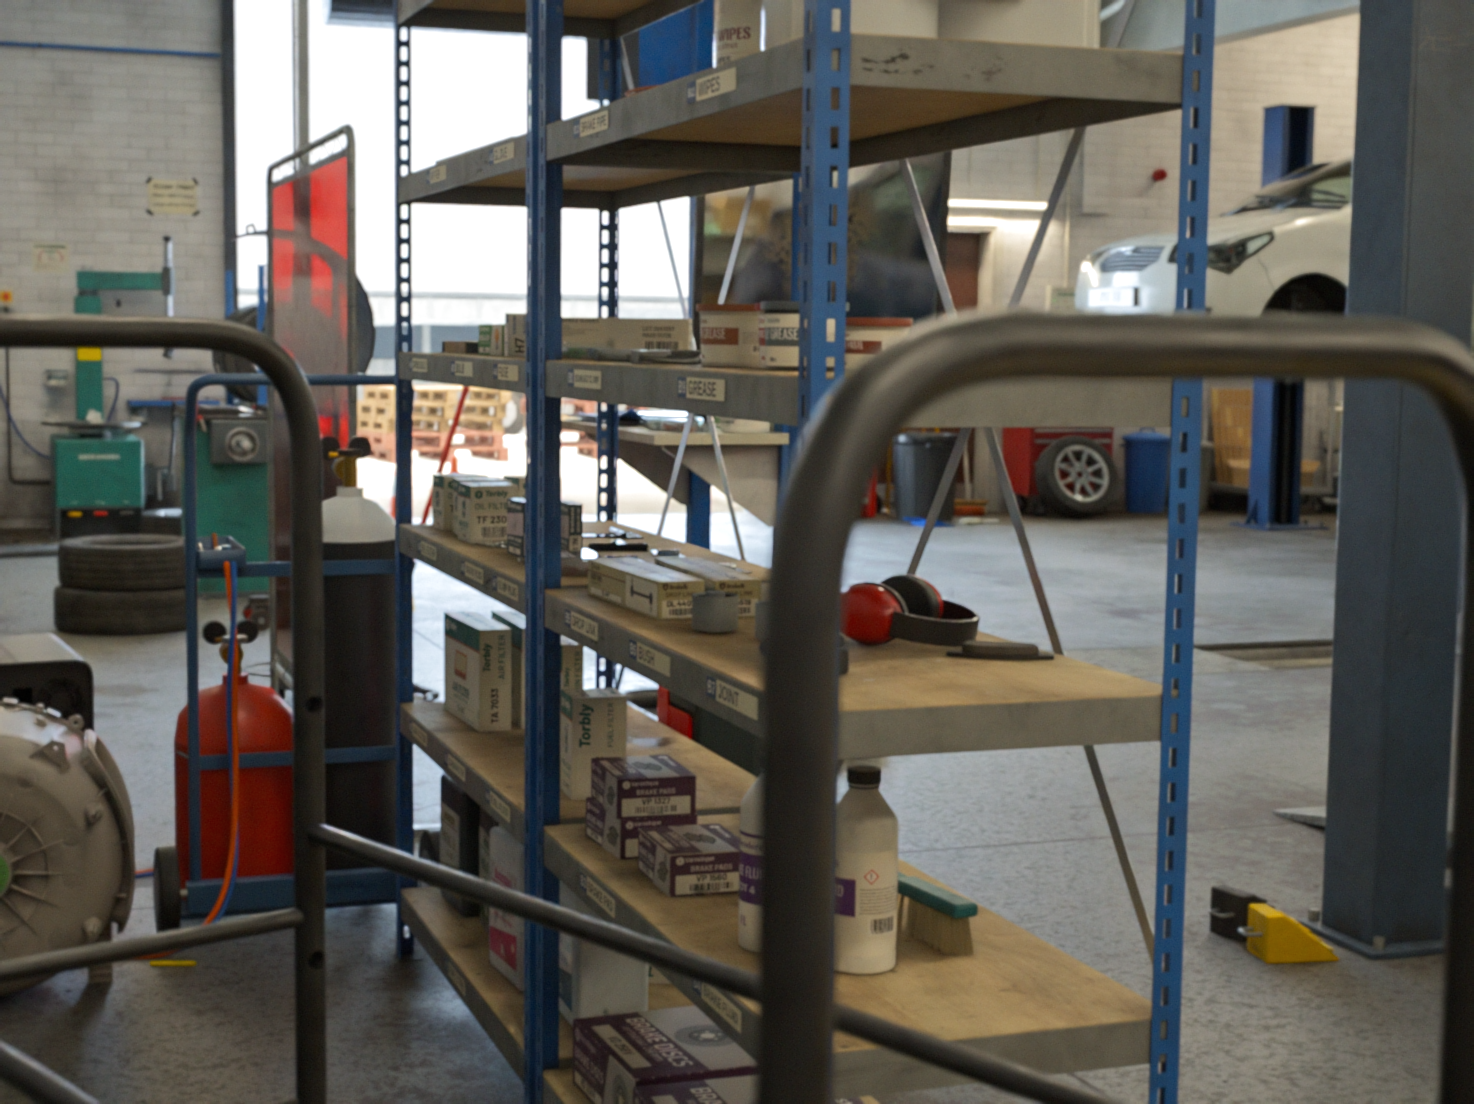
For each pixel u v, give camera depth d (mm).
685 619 2899
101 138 13605
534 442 3243
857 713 2217
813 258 2148
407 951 4389
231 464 10166
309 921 2023
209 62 13777
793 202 3342
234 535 10204
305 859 2017
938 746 2252
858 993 2448
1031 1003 2419
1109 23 15434
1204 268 2298
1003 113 2729
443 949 3950
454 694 4192
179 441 13953
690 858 2859
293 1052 3790
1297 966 4393
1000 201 15702
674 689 2612
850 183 5109
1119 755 6610
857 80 2147
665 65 6082
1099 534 14182
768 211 5053
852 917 2510
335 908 4608
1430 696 4481
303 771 2008
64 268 13608
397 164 4188
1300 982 4283
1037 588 2681
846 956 2518
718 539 13489
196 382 4309
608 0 4091
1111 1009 2401
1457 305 4405
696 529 6010
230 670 4404
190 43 13726
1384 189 4396
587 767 3445
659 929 2702
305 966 2027
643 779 3057
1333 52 16536
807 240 2161
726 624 2756
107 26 13549
